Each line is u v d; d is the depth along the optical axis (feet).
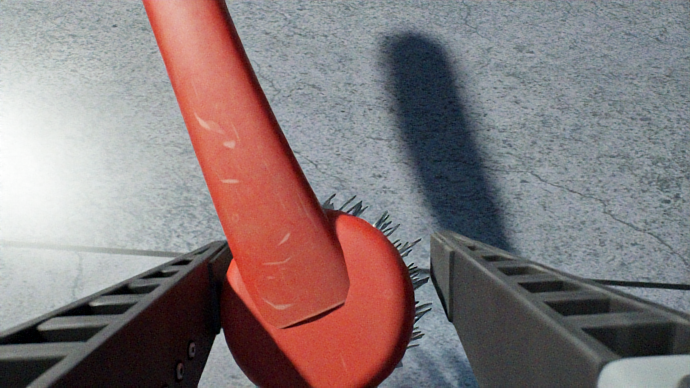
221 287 0.337
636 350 0.178
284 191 0.295
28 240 0.547
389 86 0.670
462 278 0.303
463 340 0.307
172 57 0.302
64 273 0.533
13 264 0.534
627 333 0.176
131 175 0.590
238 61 0.300
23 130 0.609
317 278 0.301
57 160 0.593
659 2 0.774
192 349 0.270
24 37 0.675
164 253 0.549
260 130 0.295
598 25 0.744
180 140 0.615
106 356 0.175
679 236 0.593
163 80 0.654
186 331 0.267
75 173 0.587
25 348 0.173
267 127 0.297
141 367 0.205
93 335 0.199
